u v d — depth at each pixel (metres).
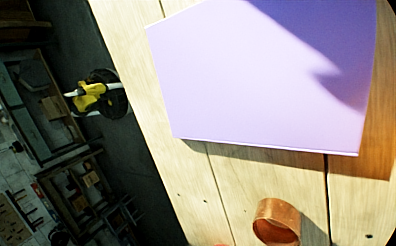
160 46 0.216
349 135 0.143
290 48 0.142
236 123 0.199
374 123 0.138
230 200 0.272
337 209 0.183
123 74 0.298
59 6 1.791
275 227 0.233
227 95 0.191
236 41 0.164
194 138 0.247
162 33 0.207
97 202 2.968
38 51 2.114
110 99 0.798
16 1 1.922
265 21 0.145
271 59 0.153
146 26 0.230
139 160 2.132
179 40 0.198
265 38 0.150
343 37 0.122
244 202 0.256
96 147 2.773
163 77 0.234
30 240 2.185
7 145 2.129
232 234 0.307
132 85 0.296
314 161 0.177
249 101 0.180
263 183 0.224
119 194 3.053
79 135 2.459
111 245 3.086
